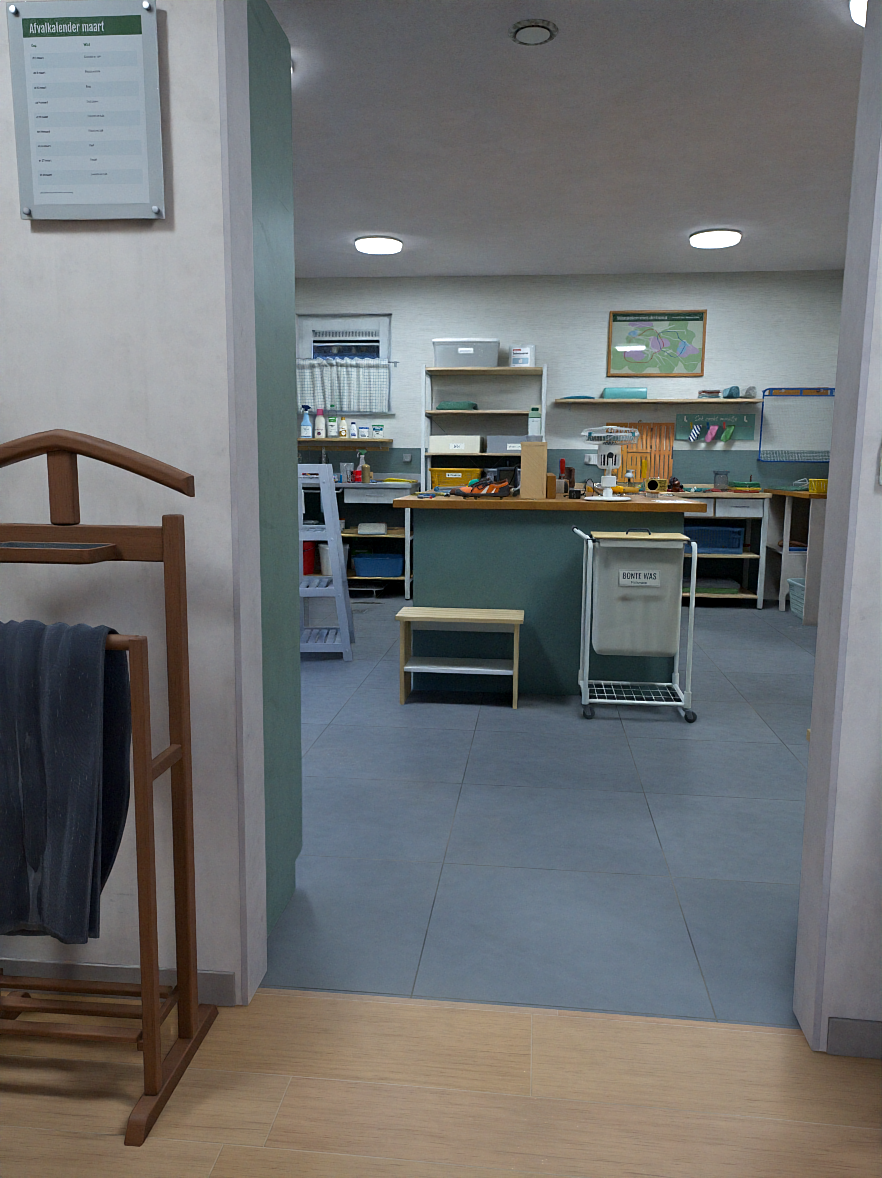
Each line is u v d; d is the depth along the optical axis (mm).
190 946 1593
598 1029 1708
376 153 4290
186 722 1543
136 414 1628
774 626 5947
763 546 6563
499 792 2913
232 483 1625
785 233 5722
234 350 1592
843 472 1549
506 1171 1370
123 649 1374
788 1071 1601
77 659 1363
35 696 1373
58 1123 1463
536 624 4108
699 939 2033
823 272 6785
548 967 1913
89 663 1364
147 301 1597
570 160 4364
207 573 1656
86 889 1394
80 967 1791
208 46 1525
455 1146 1417
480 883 2286
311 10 2950
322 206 5188
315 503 7459
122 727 1432
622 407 7081
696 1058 1631
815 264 6604
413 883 2283
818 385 6901
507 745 3396
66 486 1499
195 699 1694
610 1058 1627
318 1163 1382
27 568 1693
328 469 5112
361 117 3847
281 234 1978
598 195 4927
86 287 1605
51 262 1606
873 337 1476
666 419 7058
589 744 3418
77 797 1385
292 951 1965
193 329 1595
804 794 2930
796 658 4975
